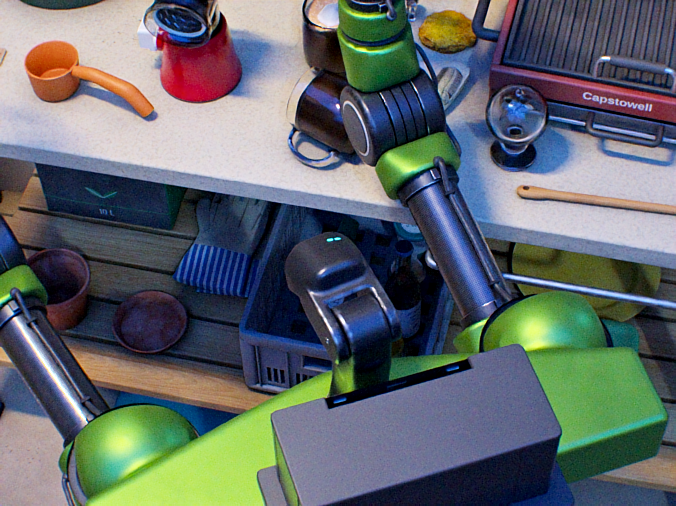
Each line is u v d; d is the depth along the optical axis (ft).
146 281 8.407
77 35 6.667
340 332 4.232
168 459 4.559
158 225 8.617
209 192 8.801
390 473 3.778
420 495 3.855
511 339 4.932
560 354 4.776
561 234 5.935
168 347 8.065
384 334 4.253
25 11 6.775
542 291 8.265
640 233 5.923
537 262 8.409
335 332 4.229
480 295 5.415
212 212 8.608
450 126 6.288
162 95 6.424
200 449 4.578
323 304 4.283
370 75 5.498
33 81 6.310
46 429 8.652
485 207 6.015
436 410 3.891
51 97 6.371
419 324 8.040
